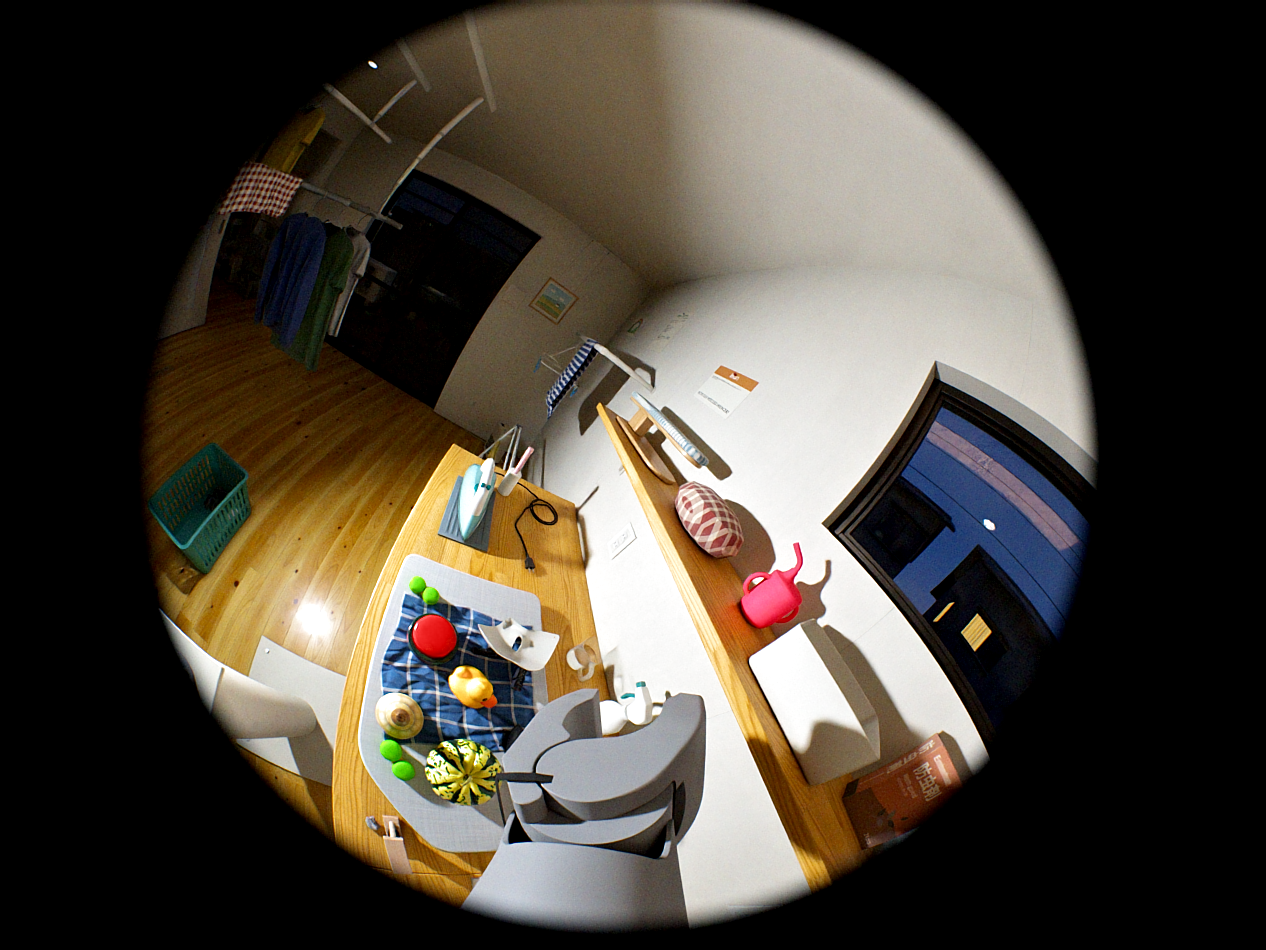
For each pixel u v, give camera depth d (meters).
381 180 0.774
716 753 0.244
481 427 2.436
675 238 1.088
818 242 0.492
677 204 0.791
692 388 0.877
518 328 2.031
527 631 0.467
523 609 0.536
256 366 0.621
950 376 0.216
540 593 0.646
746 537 0.476
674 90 0.206
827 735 0.100
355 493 1.039
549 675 0.451
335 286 0.481
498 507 0.804
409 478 1.457
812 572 0.336
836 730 0.097
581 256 1.801
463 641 0.373
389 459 1.414
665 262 1.444
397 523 1.162
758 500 0.494
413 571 0.409
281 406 0.785
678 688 0.389
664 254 1.344
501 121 0.490
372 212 0.460
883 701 0.125
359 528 0.937
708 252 1.025
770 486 0.485
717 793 0.177
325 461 0.960
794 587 0.288
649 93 0.241
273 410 0.714
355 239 0.475
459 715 0.245
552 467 1.679
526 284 1.835
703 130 0.329
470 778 0.127
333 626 0.513
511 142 0.685
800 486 0.429
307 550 0.610
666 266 1.493
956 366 0.191
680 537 0.406
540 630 0.516
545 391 2.411
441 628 0.330
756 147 0.302
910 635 0.152
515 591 0.564
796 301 0.625
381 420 1.569
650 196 0.830
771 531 0.438
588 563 0.856
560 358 2.274
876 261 0.364
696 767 0.060
